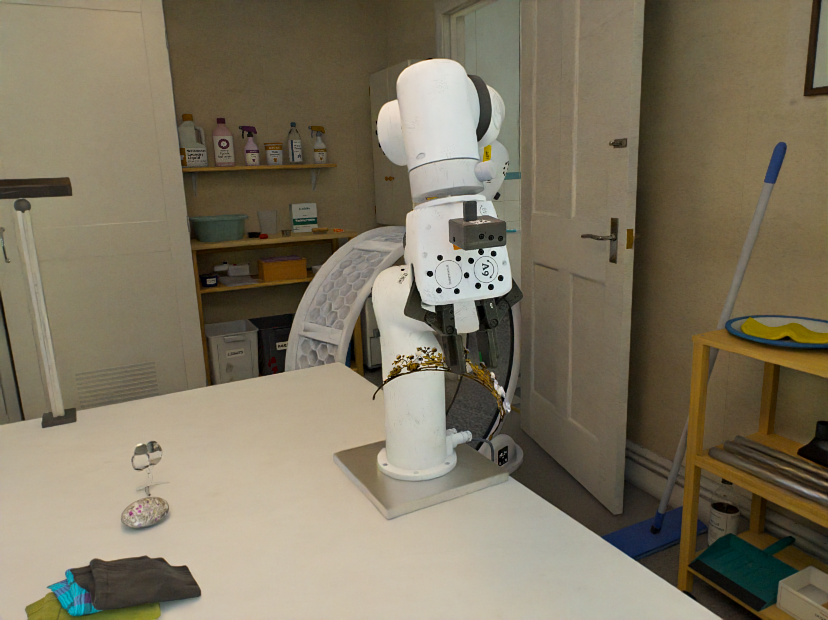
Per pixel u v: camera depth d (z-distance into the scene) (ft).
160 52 8.776
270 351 11.627
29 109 8.222
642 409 7.691
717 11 6.093
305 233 11.977
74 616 2.136
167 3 10.878
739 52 5.944
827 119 5.311
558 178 7.828
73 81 8.385
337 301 6.525
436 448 3.051
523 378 9.396
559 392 8.264
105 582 2.175
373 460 3.227
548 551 2.499
